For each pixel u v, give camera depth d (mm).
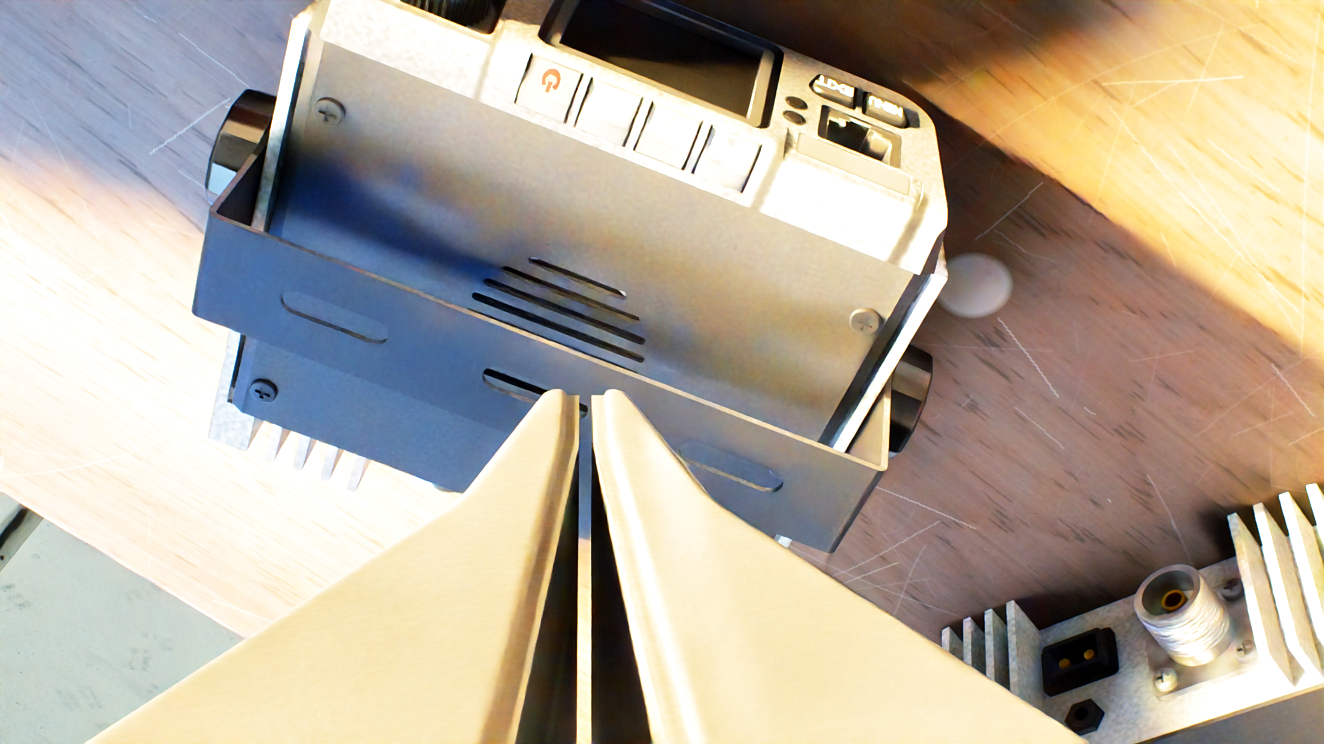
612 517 88
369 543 377
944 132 283
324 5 238
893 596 359
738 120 245
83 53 302
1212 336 300
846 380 267
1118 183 283
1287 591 304
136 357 350
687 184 248
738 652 69
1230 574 331
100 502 383
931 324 309
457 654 68
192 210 322
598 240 257
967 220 293
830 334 262
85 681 1651
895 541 348
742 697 64
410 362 255
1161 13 262
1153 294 297
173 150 313
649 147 244
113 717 1684
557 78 240
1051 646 345
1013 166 285
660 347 269
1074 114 276
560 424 106
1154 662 325
